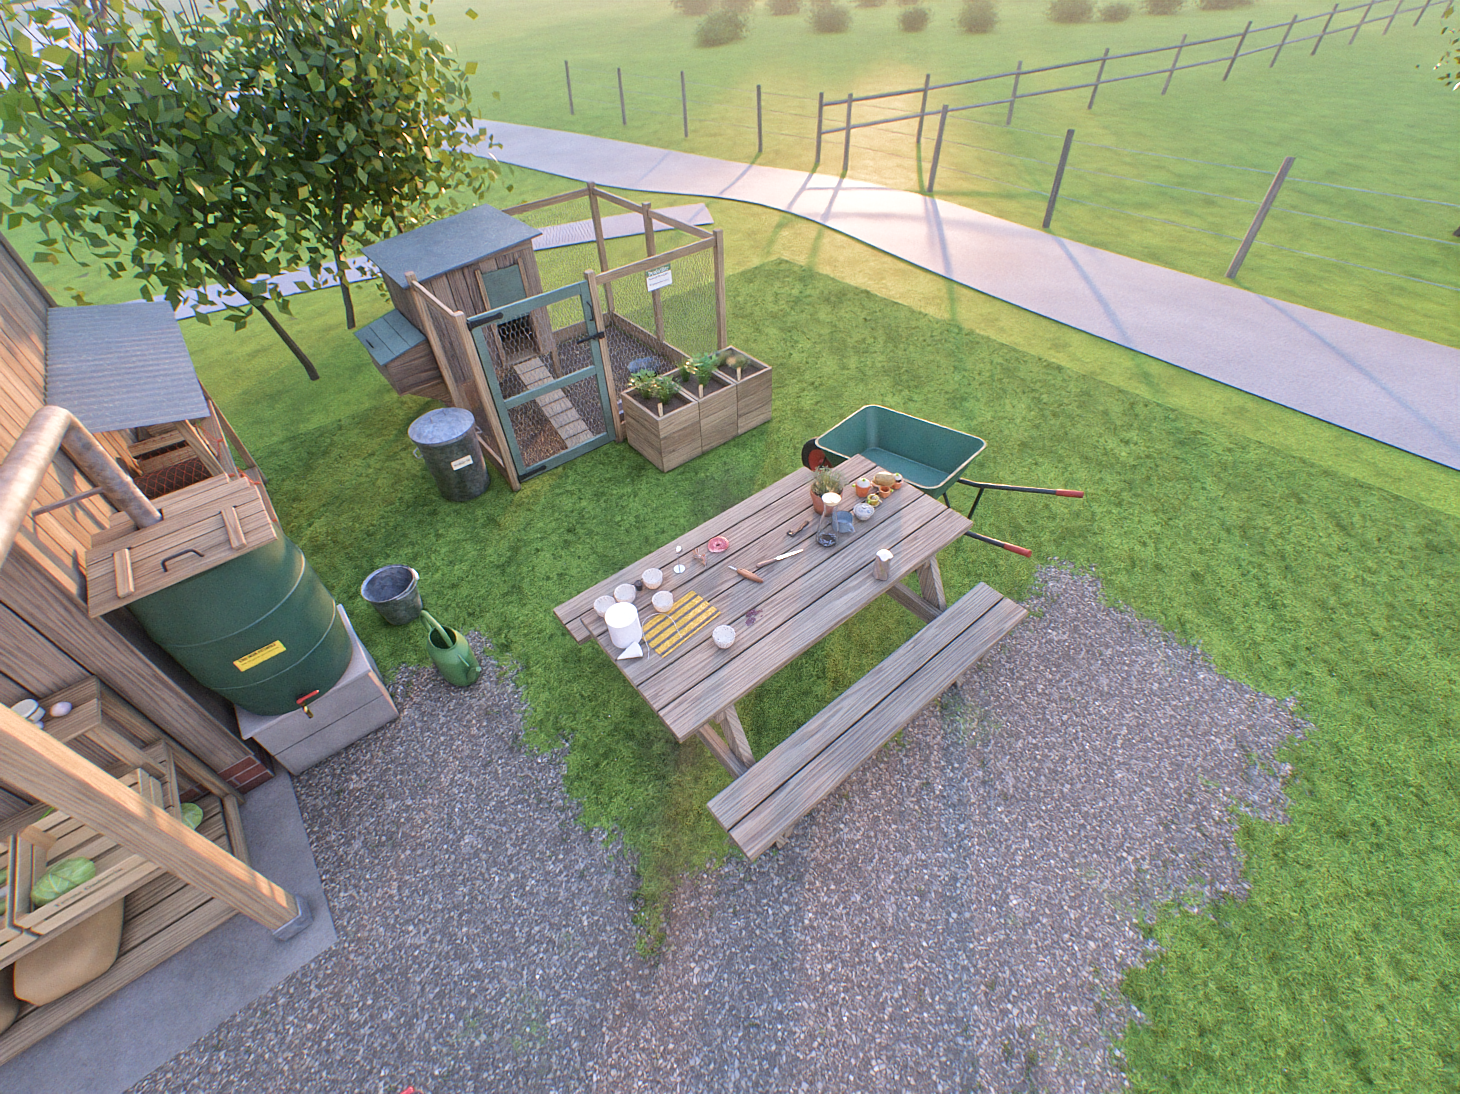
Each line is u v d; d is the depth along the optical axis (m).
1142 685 3.111
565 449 4.798
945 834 2.651
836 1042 2.176
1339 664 3.141
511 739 3.069
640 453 4.711
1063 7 25.939
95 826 1.759
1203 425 4.623
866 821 2.706
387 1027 2.269
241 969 2.419
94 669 2.255
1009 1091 2.063
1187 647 3.256
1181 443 4.483
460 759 3.006
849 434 3.955
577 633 2.952
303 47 4.985
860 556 2.808
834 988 2.287
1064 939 2.360
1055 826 2.653
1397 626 3.272
